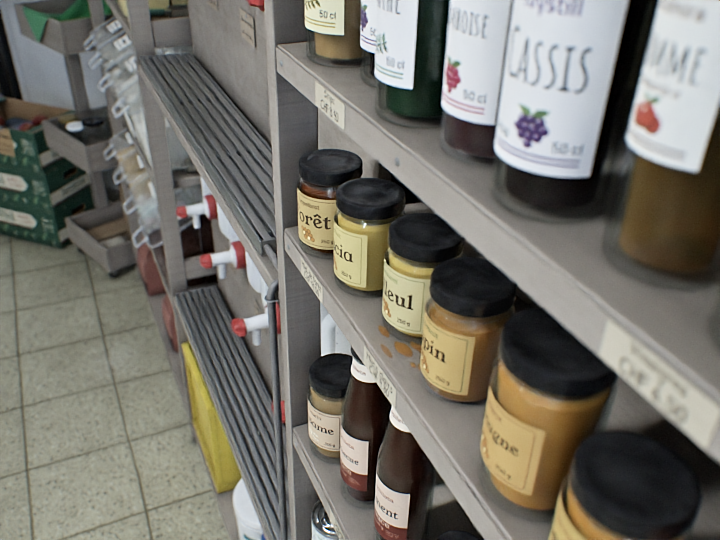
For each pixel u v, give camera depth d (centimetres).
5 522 202.8
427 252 56.0
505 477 44.9
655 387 29.6
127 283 306.0
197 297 193.8
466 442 51.7
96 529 201.2
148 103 168.5
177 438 230.7
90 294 298.5
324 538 96.8
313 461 89.5
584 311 32.9
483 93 41.7
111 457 223.5
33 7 273.7
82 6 271.6
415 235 57.8
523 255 36.5
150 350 268.2
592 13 32.1
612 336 31.4
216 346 176.1
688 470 37.3
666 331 30.4
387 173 83.6
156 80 146.2
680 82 28.7
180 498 210.6
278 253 81.8
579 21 32.4
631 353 30.5
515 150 37.1
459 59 41.8
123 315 286.5
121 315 286.5
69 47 252.7
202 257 153.7
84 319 283.8
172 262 192.6
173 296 198.1
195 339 181.1
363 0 54.3
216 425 187.9
